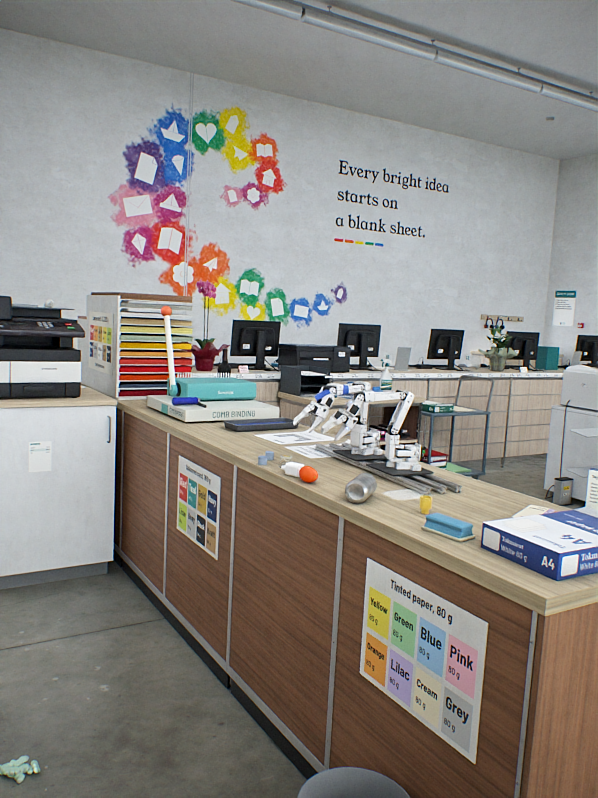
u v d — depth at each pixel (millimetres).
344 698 1908
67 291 7853
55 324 3439
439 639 1570
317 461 2427
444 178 10445
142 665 2731
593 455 5393
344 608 1899
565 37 6694
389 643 1727
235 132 8635
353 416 2207
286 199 9124
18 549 3355
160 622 3111
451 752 1548
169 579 3066
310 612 2052
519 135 10266
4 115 7288
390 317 10267
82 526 3503
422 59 7457
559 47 6942
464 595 1504
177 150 8288
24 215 7517
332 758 1966
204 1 6313
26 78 7348
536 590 1347
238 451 2529
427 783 1620
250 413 3228
